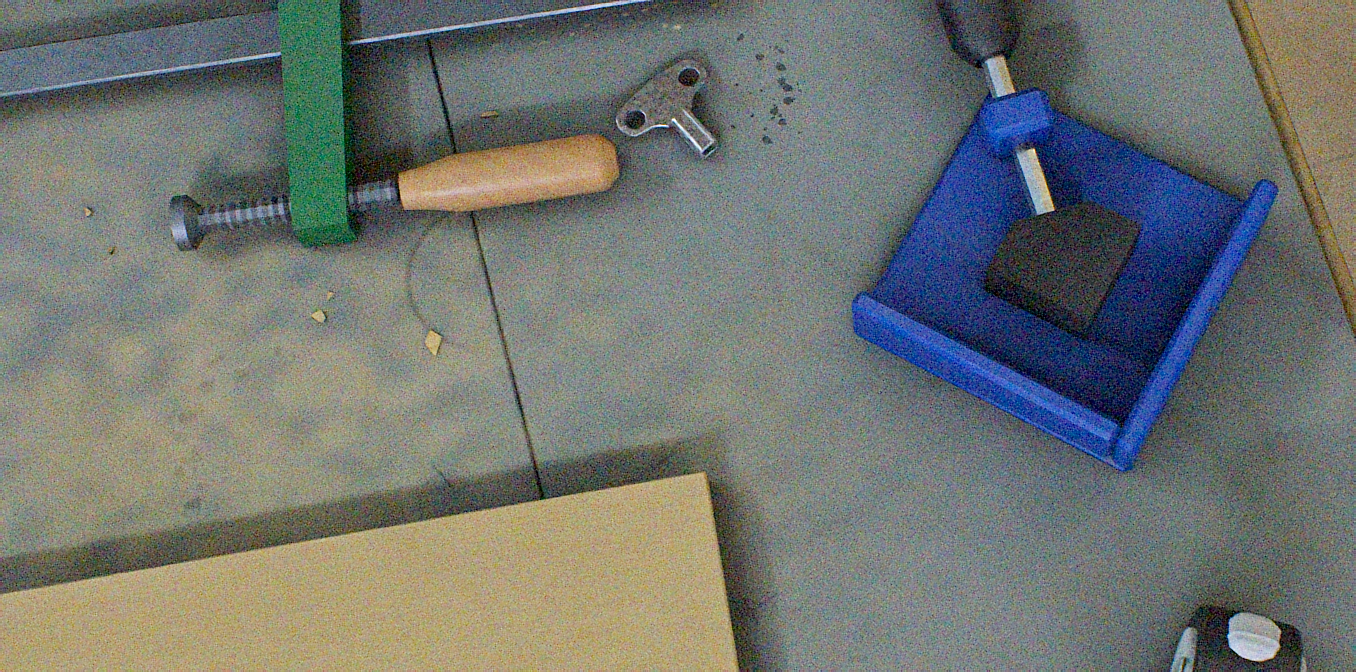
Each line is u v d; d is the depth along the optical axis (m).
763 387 0.826
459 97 0.871
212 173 0.872
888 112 0.853
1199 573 0.792
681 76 0.865
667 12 0.874
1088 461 0.807
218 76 0.884
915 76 0.856
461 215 0.857
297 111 0.855
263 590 0.806
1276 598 0.787
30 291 0.864
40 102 0.887
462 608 0.798
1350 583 0.786
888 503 0.810
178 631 0.805
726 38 0.868
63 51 0.879
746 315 0.835
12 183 0.878
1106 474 0.805
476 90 0.872
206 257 0.862
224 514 0.831
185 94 0.883
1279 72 1.700
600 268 0.846
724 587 0.792
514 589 0.798
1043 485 0.806
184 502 0.834
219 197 0.869
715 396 0.827
